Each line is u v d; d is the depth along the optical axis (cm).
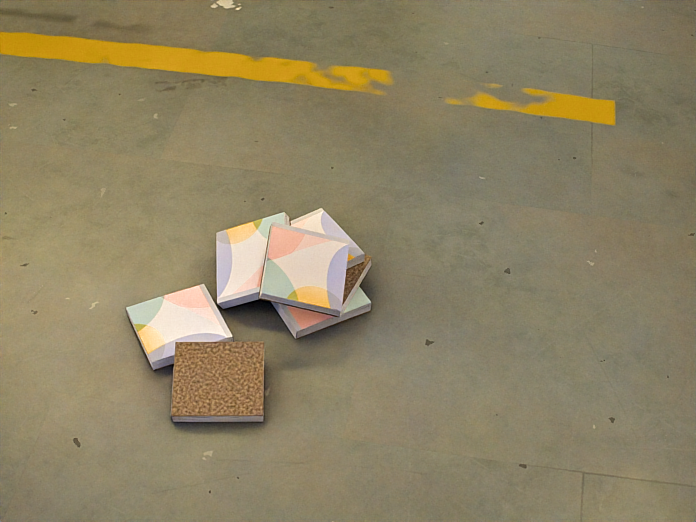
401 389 135.3
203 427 130.5
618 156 167.8
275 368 137.1
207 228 154.3
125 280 146.9
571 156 167.4
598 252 152.9
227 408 130.4
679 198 161.4
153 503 122.9
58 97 174.8
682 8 199.1
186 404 130.5
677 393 135.6
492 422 132.1
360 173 163.2
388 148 167.4
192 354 134.5
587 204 159.8
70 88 176.5
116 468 126.0
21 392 133.3
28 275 147.1
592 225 156.7
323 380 136.0
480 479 126.3
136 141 167.3
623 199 160.8
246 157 165.1
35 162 163.4
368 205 158.4
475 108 175.0
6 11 192.6
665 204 160.3
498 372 137.5
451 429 131.3
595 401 134.6
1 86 176.7
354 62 182.9
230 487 124.8
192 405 130.5
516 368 138.0
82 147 166.1
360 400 134.0
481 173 163.9
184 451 128.0
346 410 132.9
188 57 182.9
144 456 127.4
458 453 128.8
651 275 150.0
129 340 139.6
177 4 194.5
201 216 155.9
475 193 160.8
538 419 132.5
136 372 136.1
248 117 171.9
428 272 149.3
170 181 161.0
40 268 148.1
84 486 124.1
